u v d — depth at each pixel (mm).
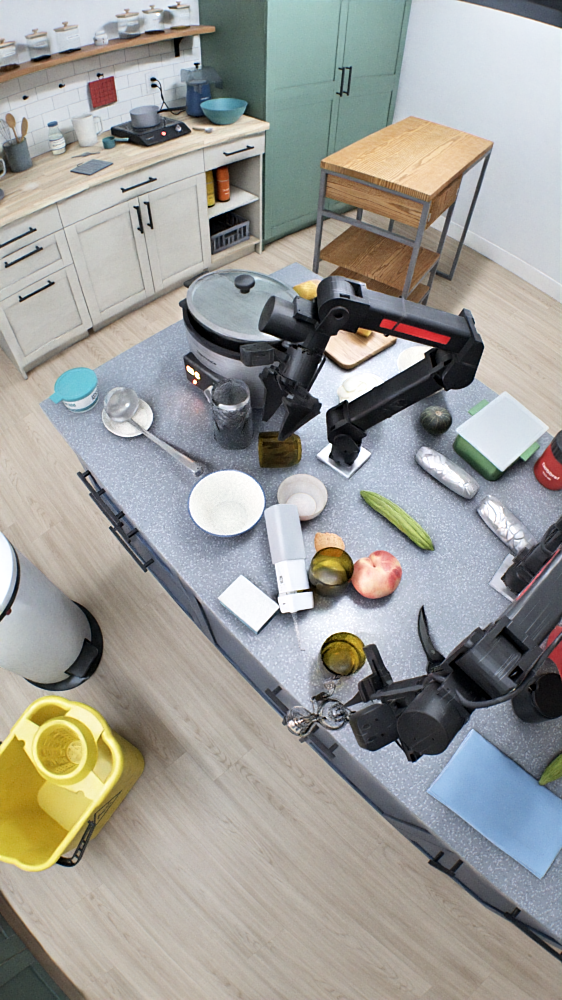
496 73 2227
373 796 1246
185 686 1687
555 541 662
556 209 2583
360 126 2750
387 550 985
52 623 1405
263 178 2597
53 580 1865
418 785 754
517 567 839
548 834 692
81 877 1307
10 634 1209
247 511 1008
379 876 1361
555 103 2119
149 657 1734
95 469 1058
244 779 1528
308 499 1035
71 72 1835
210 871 1357
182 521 1002
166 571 1320
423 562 974
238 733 1610
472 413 1093
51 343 2366
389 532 1006
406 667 864
